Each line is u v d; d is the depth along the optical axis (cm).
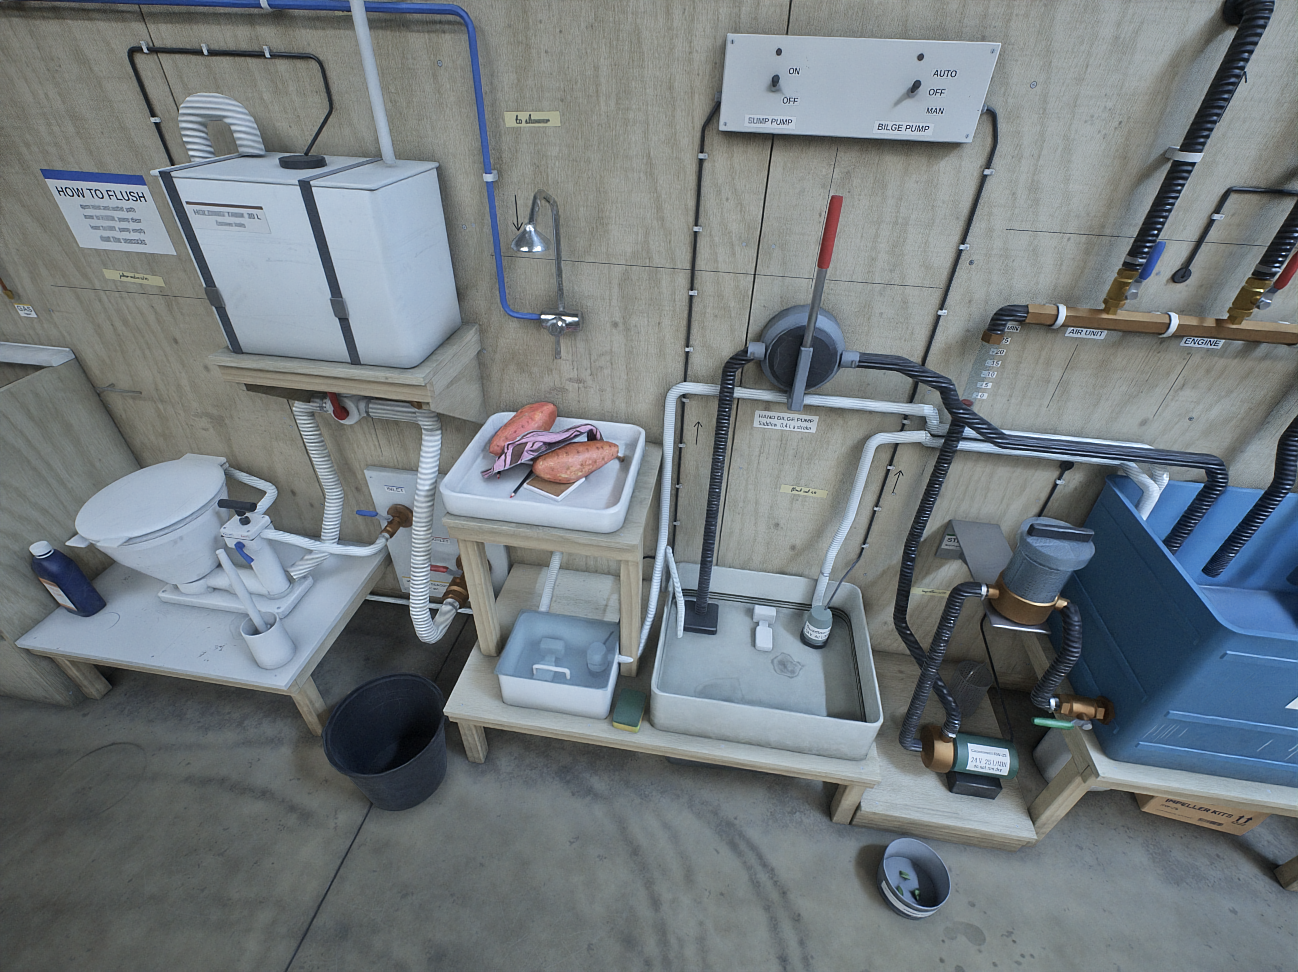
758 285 126.9
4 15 118.0
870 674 142.6
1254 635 100.2
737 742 141.8
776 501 159.5
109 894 139.5
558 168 119.3
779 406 142.9
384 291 111.6
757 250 129.1
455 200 125.9
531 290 135.1
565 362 144.5
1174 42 94.9
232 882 142.2
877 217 115.9
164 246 142.3
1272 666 104.8
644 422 151.2
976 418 125.5
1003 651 179.7
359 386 123.7
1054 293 119.1
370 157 123.4
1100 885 147.1
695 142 113.0
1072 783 135.0
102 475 177.2
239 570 170.3
